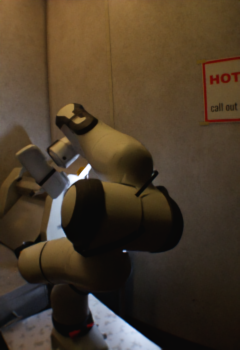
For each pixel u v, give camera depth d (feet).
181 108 3.880
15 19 5.215
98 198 1.121
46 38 5.934
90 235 1.105
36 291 2.862
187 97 3.795
